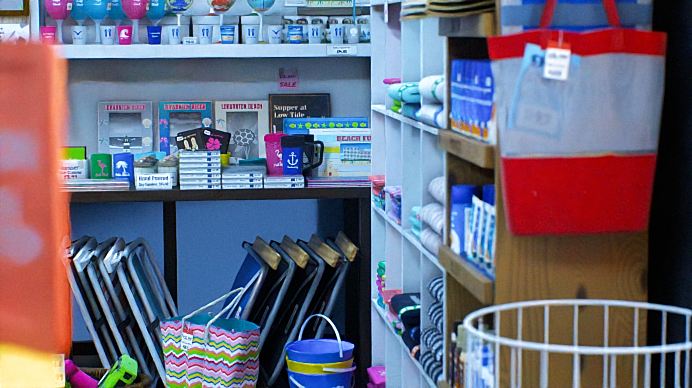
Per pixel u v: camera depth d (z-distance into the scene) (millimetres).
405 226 4422
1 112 1227
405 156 4399
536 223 2990
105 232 5868
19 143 1211
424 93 3831
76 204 5844
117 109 5736
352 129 5608
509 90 2960
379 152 5115
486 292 3124
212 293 5939
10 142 1221
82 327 5899
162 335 4985
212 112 5795
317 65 5818
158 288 5567
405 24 4358
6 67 1216
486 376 3244
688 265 3124
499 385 3128
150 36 5458
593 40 2965
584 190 2994
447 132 3515
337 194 5313
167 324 4959
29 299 1218
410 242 4429
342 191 5314
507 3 2992
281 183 5294
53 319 1189
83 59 5721
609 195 2997
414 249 4432
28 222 1210
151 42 5461
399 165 4764
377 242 5148
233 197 5275
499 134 3071
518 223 2992
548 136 2977
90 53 5434
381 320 5179
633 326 3146
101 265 5314
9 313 1243
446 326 3702
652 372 3377
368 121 5863
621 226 3012
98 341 5243
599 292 3130
